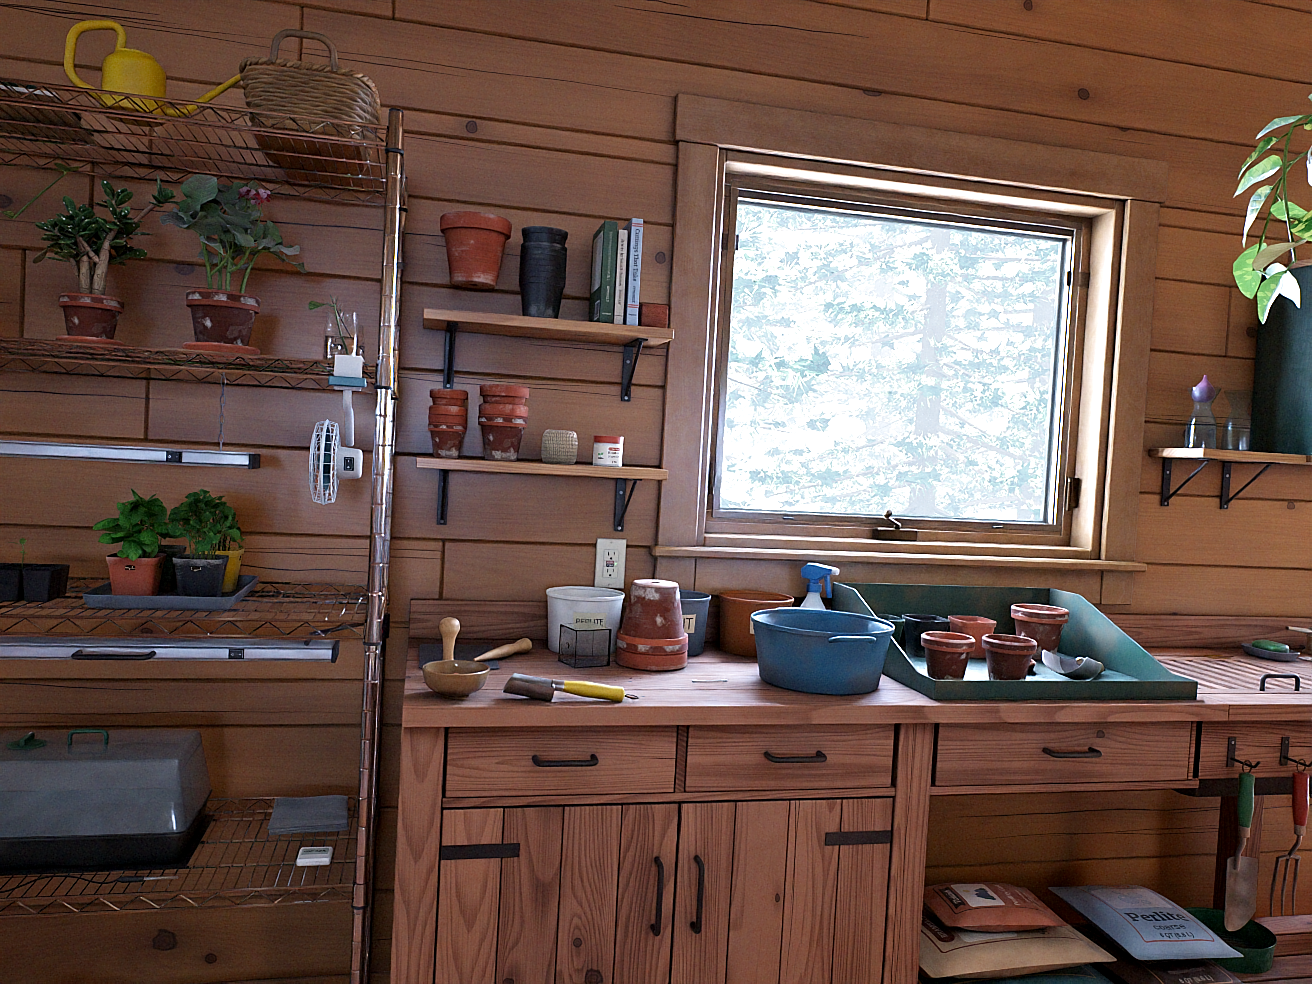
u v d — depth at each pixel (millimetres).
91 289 1808
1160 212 2585
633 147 2268
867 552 2429
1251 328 2665
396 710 2208
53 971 2075
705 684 1894
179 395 2078
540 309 2100
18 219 1996
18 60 1985
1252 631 2678
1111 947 2277
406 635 2206
